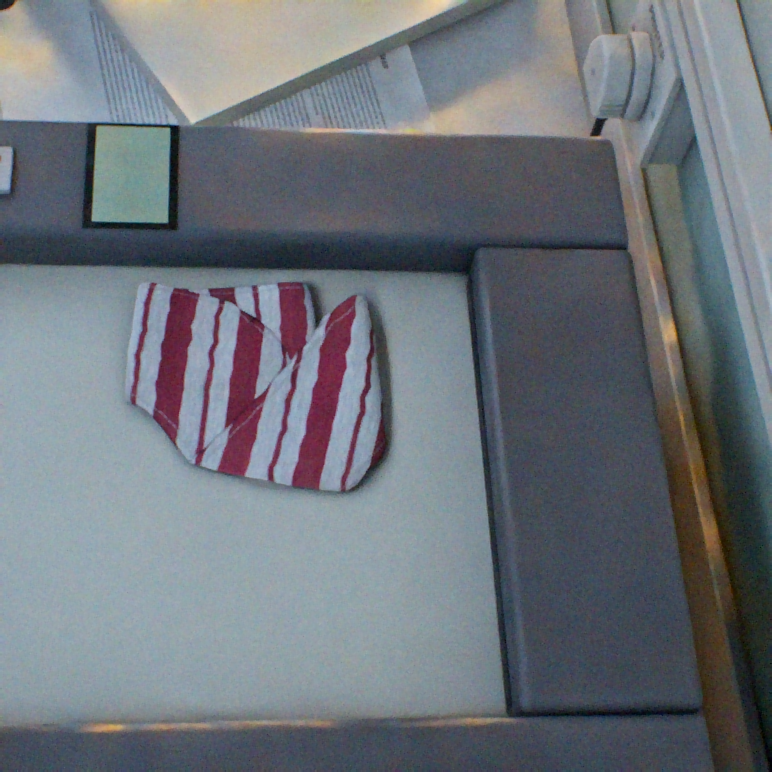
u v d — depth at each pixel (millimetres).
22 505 679
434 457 713
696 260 908
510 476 678
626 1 1035
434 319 751
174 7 1082
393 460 710
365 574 679
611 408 701
